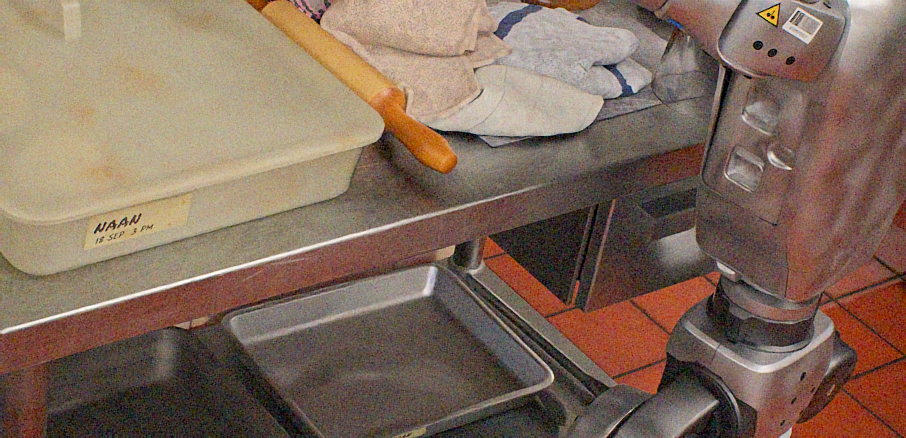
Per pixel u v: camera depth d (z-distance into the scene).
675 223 1.744
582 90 1.712
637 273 1.798
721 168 1.568
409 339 2.390
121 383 2.215
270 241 1.486
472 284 2.501
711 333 1.689
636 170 1.689
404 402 2.288
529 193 1.616
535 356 2.338
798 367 1.690
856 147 1.508
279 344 2.338
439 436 2.250
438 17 1.709
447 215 1.567
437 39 1.703
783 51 1.430
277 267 1.478
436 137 1.582
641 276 1.805
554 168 1.643
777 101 1.524
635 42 1.785
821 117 1.483
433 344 2.390
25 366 1.376
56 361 2.144
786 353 1.683
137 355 2.213
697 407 1.679
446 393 2.315
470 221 1.589
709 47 1.425
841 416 2.921
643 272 1.803
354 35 1.715
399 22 1.699
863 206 1.587
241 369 2.289
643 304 3.074
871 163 1.545
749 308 1.668
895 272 3.279
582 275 1.773
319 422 2.233
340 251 1.512
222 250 1.466
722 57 1.425
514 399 2.290
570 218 1.757
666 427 1.662
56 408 2.169
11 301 1.373
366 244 1.526
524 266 1.827
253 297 1.480
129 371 2.216
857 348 3.074
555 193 1.637
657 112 1.752
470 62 1.701
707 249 1.643
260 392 2.260
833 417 2.915
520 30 1.758
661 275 1.824
